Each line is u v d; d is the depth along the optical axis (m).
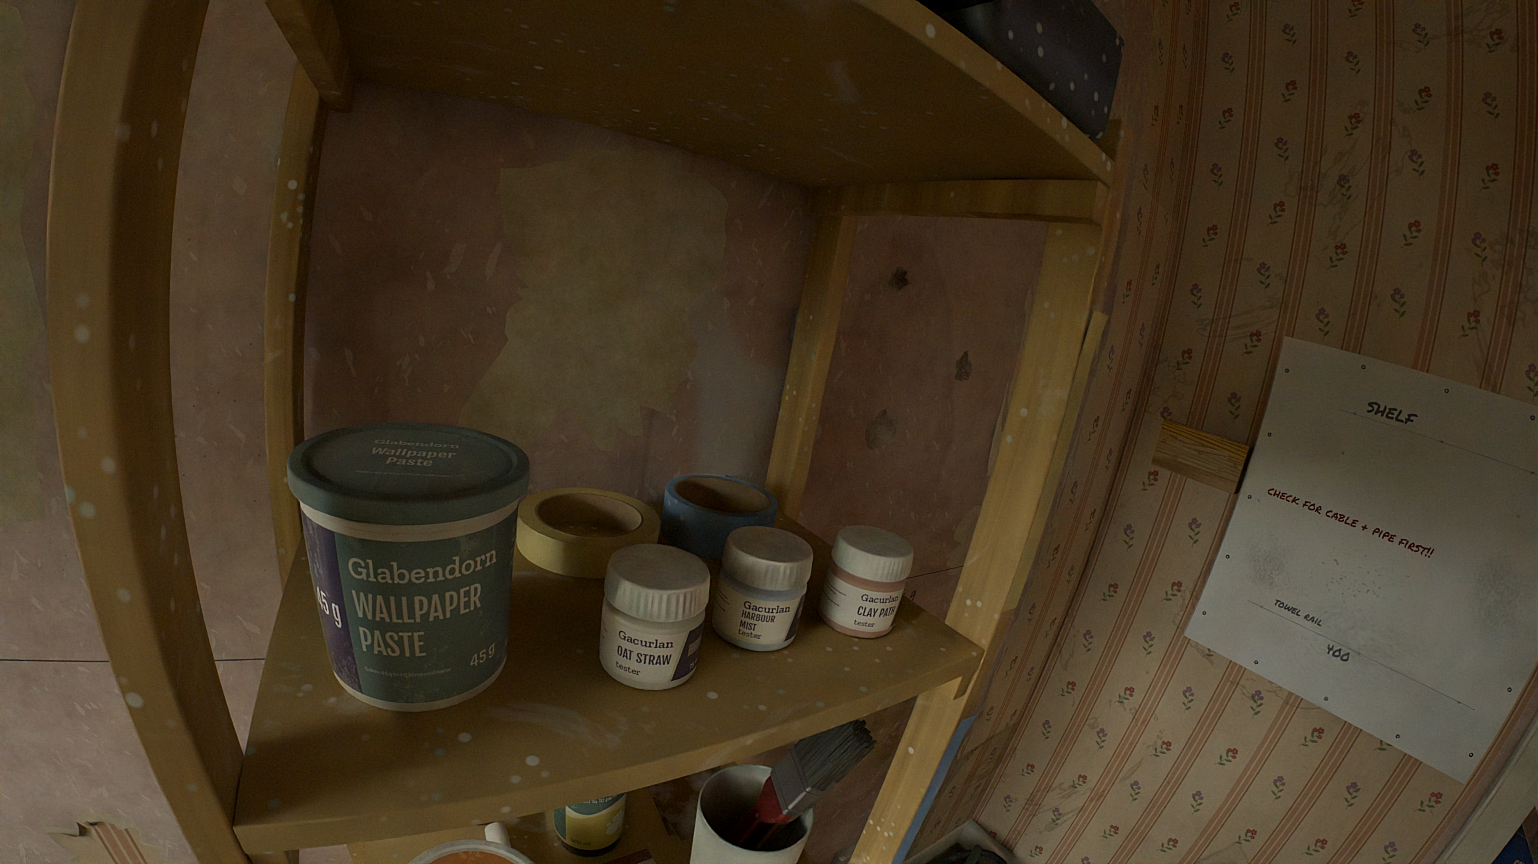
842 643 0.343
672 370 0.495
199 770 0.118
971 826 1.369
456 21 0.208
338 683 0.212
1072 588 1.178
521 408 0.432
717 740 0.243
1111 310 0.910
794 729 0.268
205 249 0.270
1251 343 0.885
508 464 0.242
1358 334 0.712
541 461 0.455
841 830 0.960
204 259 0.271
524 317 0.412
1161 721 0.998
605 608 0.268
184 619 0.125
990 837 1.320
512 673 0.255
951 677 0.343
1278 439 0.802
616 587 0.258
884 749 0.928
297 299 0.288
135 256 0.092
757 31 0.203
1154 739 1.005
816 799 0.434
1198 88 0.912
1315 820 0.692
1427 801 0.528
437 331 0.379
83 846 0.266
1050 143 0.251
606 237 0.427
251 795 0.142
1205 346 0.964
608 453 0.486
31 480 0.224
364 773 0.173
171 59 0.086
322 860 0.422
